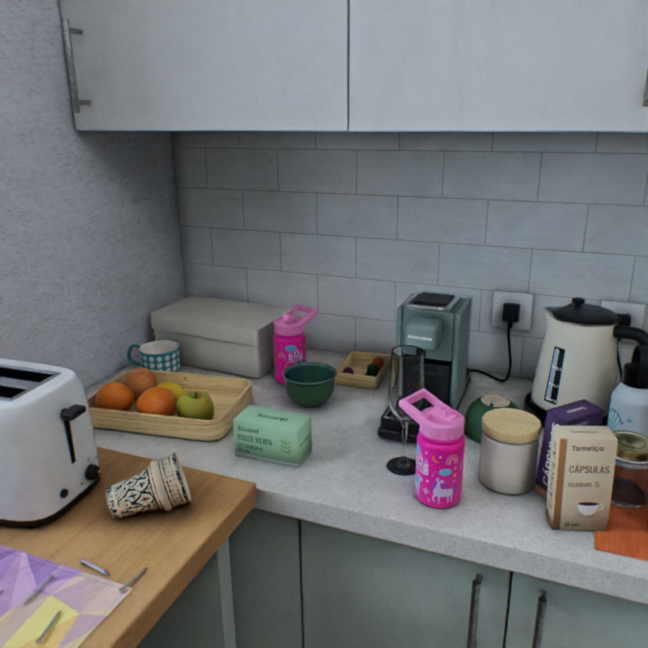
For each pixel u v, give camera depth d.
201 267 1.673
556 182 1.281
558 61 0.922
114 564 0.828
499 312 1.397
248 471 1.074
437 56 0.982
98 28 1.192
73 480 0.937
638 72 0.889
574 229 1.296
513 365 1.433
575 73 0.918
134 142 1.463
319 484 1.034
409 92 1.014
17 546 0.864
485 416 1.018
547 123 0.952
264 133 1.488
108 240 1.419
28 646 0.701
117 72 1.206
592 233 1.285
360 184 1.438
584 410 0.949
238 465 1.092
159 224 1.586
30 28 1.160
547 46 0.921
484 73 0.964
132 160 1.464
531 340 1.400
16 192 1.172
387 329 1.524
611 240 1.276
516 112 0.964
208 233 1.632
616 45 0.889
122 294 1.484
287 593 1.128
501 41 0.942
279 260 1.578
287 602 1.135
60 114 1.249
